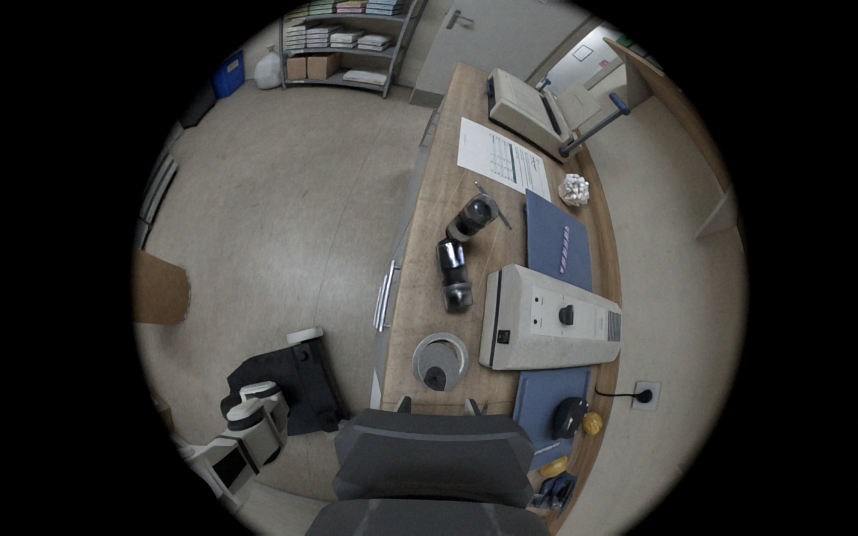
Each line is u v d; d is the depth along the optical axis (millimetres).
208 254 755
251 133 917
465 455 75
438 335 309
